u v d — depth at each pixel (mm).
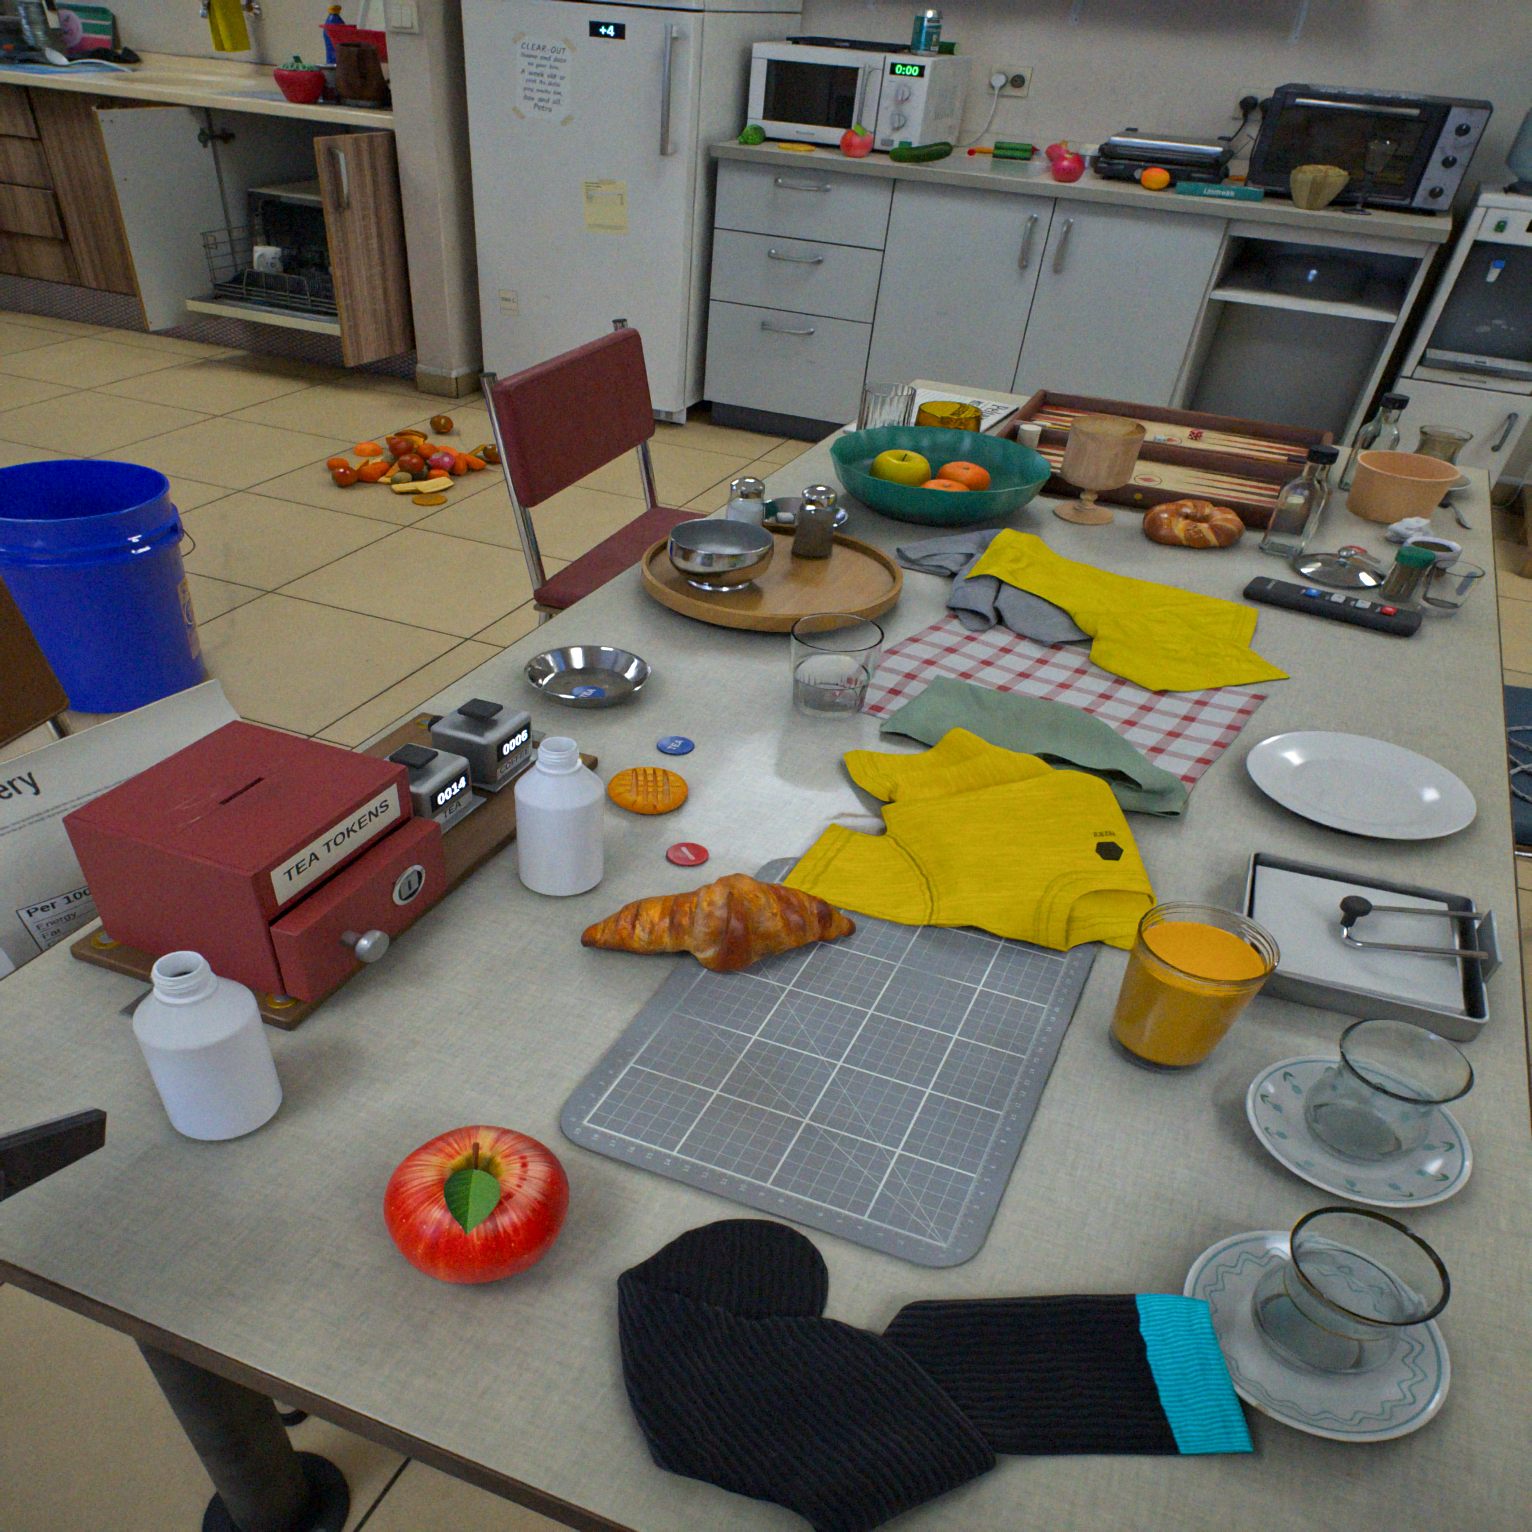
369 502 3137
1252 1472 540
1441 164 2866
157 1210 615
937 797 925
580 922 818
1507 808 1012
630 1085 699
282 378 3964
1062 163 3022
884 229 3257
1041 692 1126
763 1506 515
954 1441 525
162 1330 563
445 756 875
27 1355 1224
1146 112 3393
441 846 790
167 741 1000
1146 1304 584
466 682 1076
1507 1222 661
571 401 1748
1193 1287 596
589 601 1227
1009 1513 519
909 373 3470
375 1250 604
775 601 1202
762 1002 762
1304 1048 762
